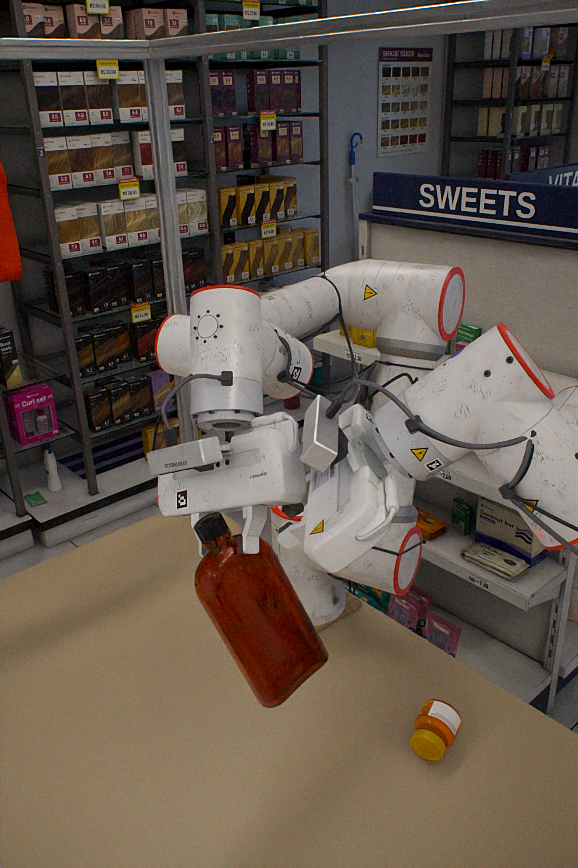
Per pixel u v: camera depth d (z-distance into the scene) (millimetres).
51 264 2711
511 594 1834
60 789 1044
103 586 1471
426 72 4337
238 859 941
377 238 2074
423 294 1148
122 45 1314
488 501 1962
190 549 1581
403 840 958
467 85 4602
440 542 2035
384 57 4084
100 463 3353
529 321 1798
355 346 2007
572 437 633
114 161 2835
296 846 955
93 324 3055
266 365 845
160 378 3181
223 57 2960
